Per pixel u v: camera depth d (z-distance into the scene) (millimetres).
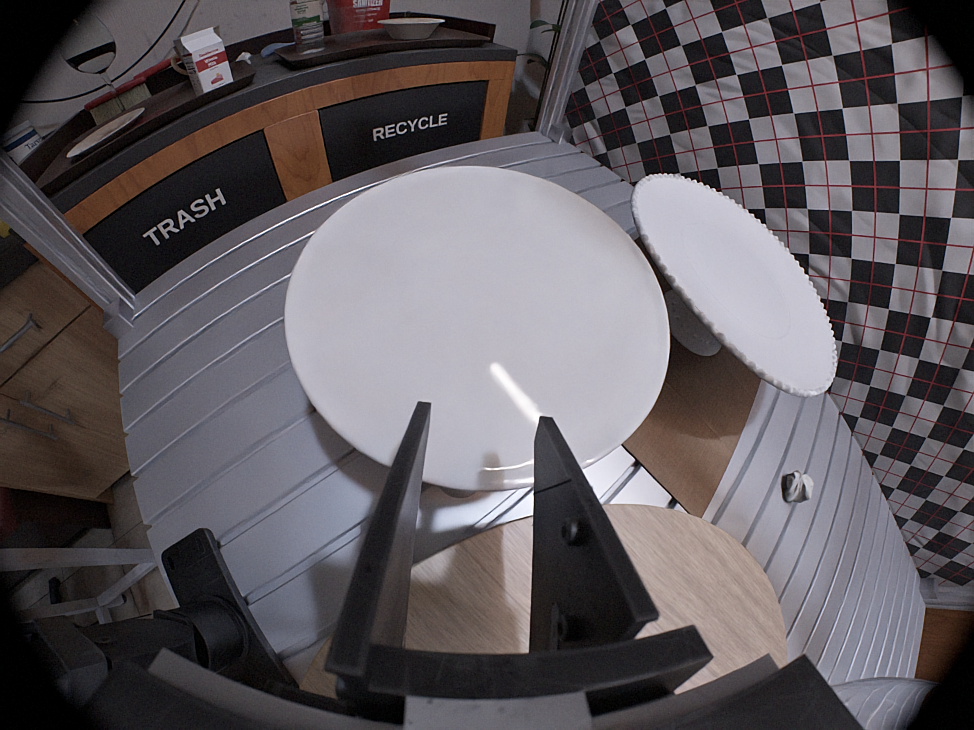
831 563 261
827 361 253
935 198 138
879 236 232
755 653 105
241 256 341
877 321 283
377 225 197
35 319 225
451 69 463
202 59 216
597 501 62
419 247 192
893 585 238
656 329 191
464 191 224
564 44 422
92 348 374
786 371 238
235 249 349
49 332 262
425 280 181
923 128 114
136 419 220
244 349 287
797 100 231
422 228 200
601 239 222
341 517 237
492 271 191
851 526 291
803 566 259
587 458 146
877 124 159
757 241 352
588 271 204
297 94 337
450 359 161
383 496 53
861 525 293
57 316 267
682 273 272
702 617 118
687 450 311
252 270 334
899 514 296
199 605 141
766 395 373
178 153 266
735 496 296
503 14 743
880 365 298
